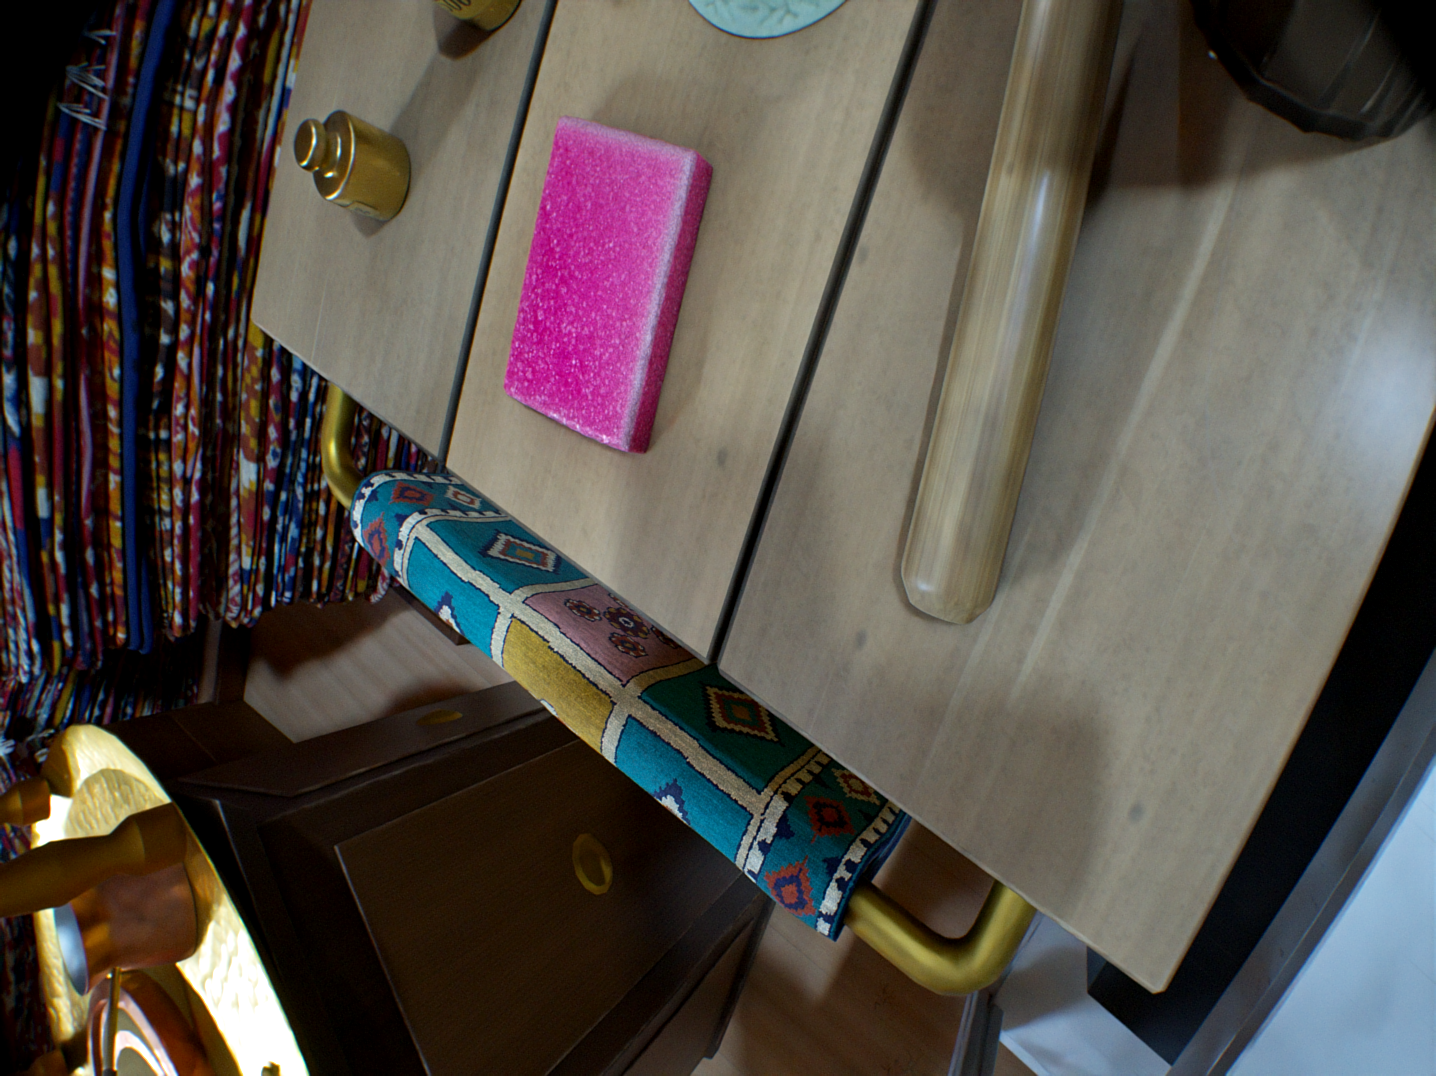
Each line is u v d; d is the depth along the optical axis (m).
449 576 0.356
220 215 0.750
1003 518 0.183
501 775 0.756
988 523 0.182
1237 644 0.177
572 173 0.236
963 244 0.198
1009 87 0.166
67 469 0.709
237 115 0.742
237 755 1.655
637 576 0.255
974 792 0.211
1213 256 0.171
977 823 0.211
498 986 0.641
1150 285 0.178
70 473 0.712
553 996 0.683
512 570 0.365
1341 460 0.163
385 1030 0.546
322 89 0.308
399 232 0.292
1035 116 0.160
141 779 0.527
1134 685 0.189
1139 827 0.192
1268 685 0.175
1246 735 0.178
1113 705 0.192
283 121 0.783
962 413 0.179
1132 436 0.184
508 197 0.265
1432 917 0.246
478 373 0.279
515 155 0.264
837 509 0.221
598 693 0.323
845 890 0.280
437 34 0.274
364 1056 0.524
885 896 0.288
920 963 0.276
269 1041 0.475
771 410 0.227
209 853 0.471
